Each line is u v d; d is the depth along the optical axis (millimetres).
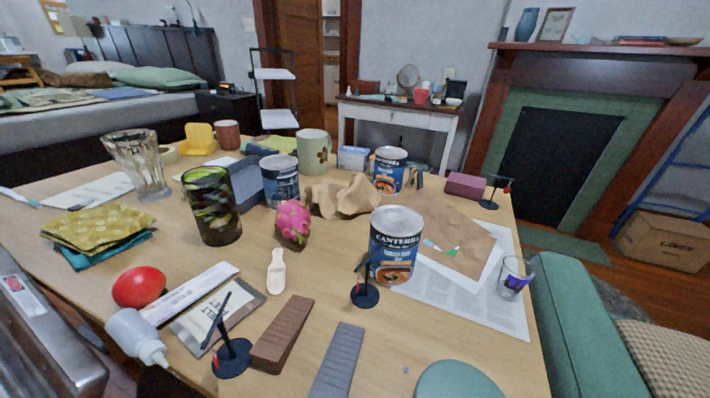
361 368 322
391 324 375
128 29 2942
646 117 1394
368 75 2189
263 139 949
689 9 1180
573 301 595
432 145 2238
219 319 279
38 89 2310
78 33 3127
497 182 641
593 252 1657
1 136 1597
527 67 1469
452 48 1861
